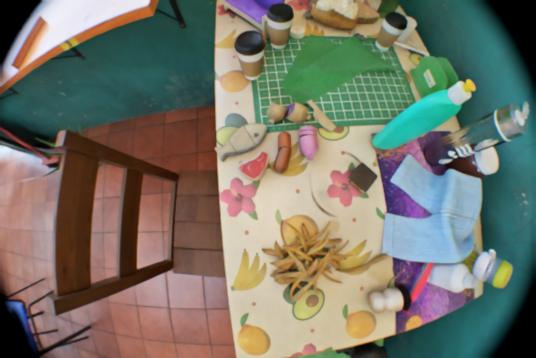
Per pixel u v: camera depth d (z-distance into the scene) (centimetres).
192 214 69.3
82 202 33.6
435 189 37.5
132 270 47.2
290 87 44.1
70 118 107.6
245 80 45.2
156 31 64.6
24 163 123.6
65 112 99.4
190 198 70.4
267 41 47.3
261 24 44.2
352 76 44.2
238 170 41.2
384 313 35.1
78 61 65.9
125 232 46.0
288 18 36.7
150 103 113.9
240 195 40.2
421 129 29.0
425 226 36.7
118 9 27.0
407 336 66.5
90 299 31.5
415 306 34.9
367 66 44.7
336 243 36.5
